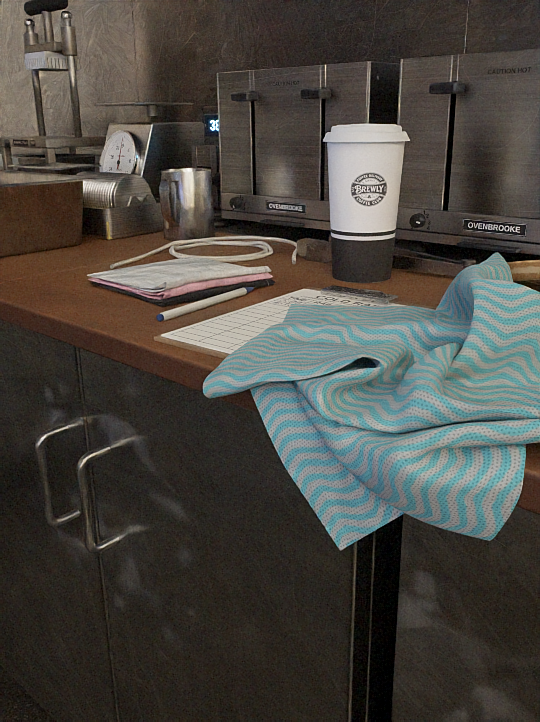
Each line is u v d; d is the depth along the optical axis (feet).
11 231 3.131
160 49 5.635
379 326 1.776
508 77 2.632
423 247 3.166
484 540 1.418
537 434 1.193
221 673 2.236
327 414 1.386
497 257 1.962
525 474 1.208
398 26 4.190
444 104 2.832
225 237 3.540
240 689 2.185
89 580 2.725
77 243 3.412
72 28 5.114
